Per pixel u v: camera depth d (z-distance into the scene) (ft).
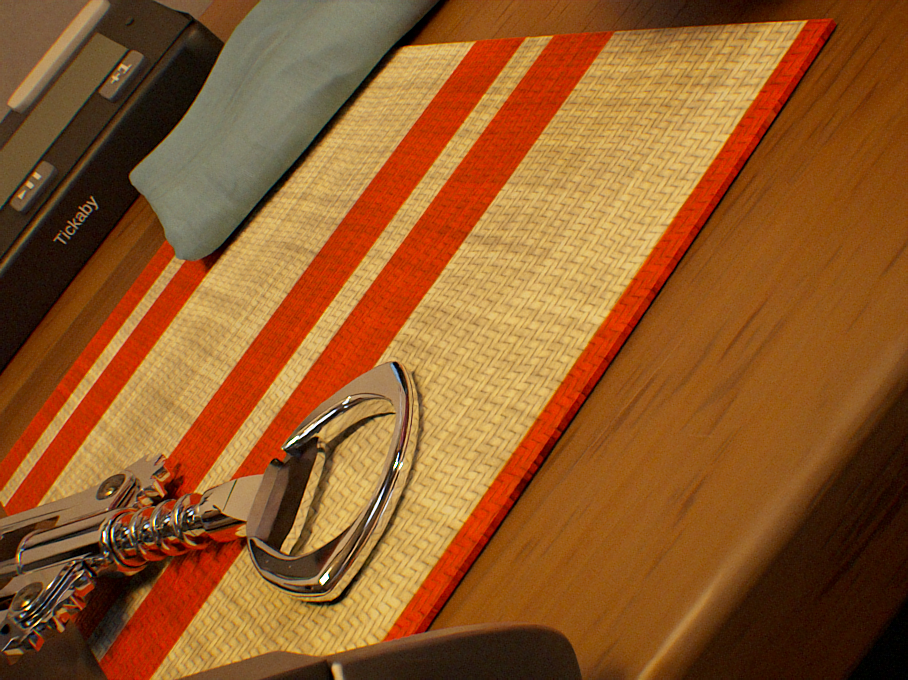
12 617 0.846
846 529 0.541
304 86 1.144
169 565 0.876
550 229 0.784
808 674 0.554
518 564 0.626
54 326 1.462
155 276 1.279
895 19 0.671
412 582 0.667
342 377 0.861
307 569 0.707
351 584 0.705
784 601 0.538
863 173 0.616
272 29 1.305
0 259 1.489
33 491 1.163
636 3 0.902
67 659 0.918
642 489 0.595
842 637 0.557
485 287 0.797
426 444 0.737
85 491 0.978
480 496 0.670
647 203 0.725
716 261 0.659
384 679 0.456
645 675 0.527
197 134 1.372
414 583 0.665
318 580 0.695
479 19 1.095
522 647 0.492
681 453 0.591
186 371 1.067
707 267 0.661
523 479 0.655
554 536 0.619
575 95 0.867
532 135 0.877
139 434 1.058
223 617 0.782
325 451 0.816
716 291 0.644
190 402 1.021
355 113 1.151
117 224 1.529
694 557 0.545
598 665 0.547
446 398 0.752
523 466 0.660
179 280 1.219
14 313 1.495
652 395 0.631
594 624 0.564
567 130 0.845
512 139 0.895
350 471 0.779
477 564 0.648
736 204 0.676
